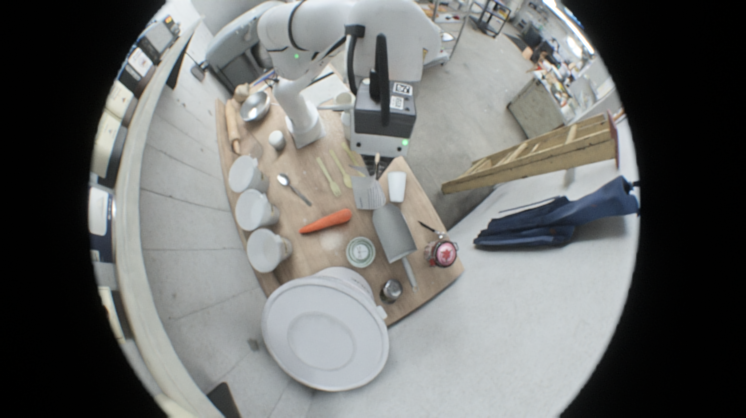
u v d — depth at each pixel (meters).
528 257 0.368
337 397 0.307
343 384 0.283
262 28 0.147
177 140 0.310
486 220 0.944
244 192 0.632
